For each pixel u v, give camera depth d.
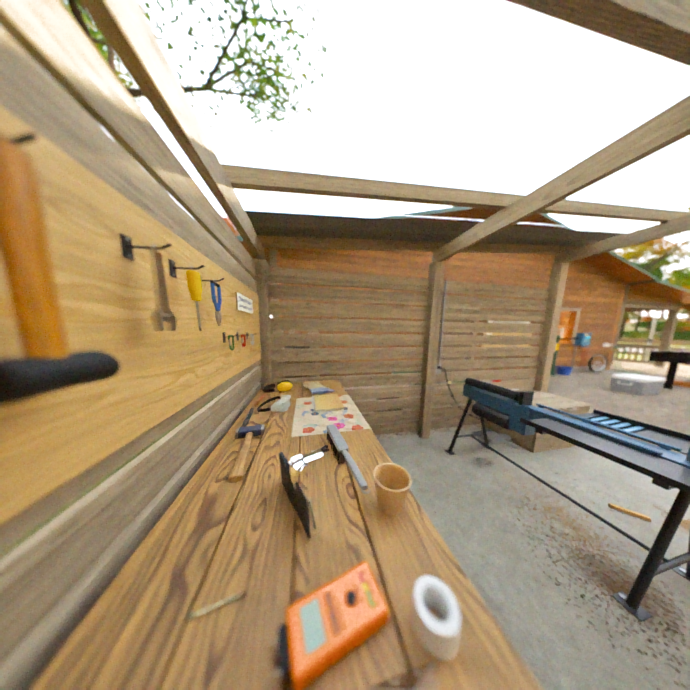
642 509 1.121
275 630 0.253
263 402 1.005
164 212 0.462
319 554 0.339
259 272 1.330
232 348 0.770
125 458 0.356
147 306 0.388
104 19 0.303
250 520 0.398
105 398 0.305
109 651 0.235
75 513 0.279
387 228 1.374
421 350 1.767
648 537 0.968
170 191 0.497
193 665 0.226
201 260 0.592
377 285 1.592
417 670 0.221
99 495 0.311
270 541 0.359
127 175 0.366
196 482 0.495
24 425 0.217
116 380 0.323
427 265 3.762
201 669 0.223
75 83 0.284
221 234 0.777
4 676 0.215
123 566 0.350
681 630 0.665
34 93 0.241
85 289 0.279
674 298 5.526
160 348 0.421
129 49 0.335
